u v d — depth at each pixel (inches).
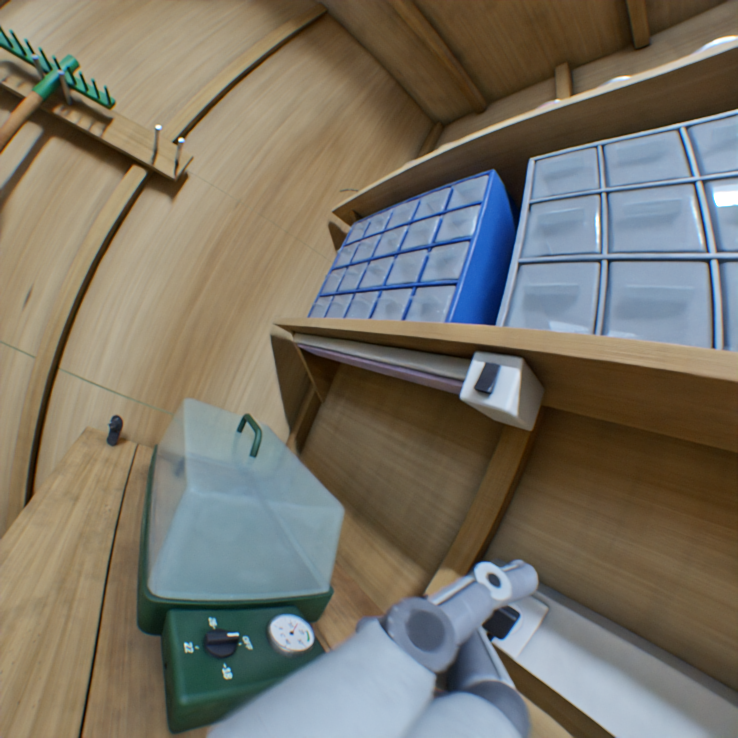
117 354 20.56
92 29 11.07
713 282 4.26
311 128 27.73
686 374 3.84
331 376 29.30
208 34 17.45
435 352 12.49
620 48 14.31
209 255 24.49
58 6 8.64
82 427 18.82
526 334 7.72
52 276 15.70
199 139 21.06
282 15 21.02
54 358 16.07
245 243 26.40
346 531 21.69
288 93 24.93
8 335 13.72
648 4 9.60
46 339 15.28
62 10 8.96
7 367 13.87
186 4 14.80
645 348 4.79
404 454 20.88
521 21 17.38
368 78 30.53
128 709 3.58
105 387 20.10
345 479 24.54
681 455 7.55
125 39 13.12
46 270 15.25
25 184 12.32
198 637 6.19
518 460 13.01
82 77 9.85
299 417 32.17
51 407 16.80
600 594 7.67
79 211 16.07
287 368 31.34
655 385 5.03
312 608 11.03
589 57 17.11
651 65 11.56
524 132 11.74
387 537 18.56
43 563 6.03
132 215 19.25
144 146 16.67
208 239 24.12
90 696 3.33
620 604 6.80
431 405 20.89
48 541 7.03
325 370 28.78
